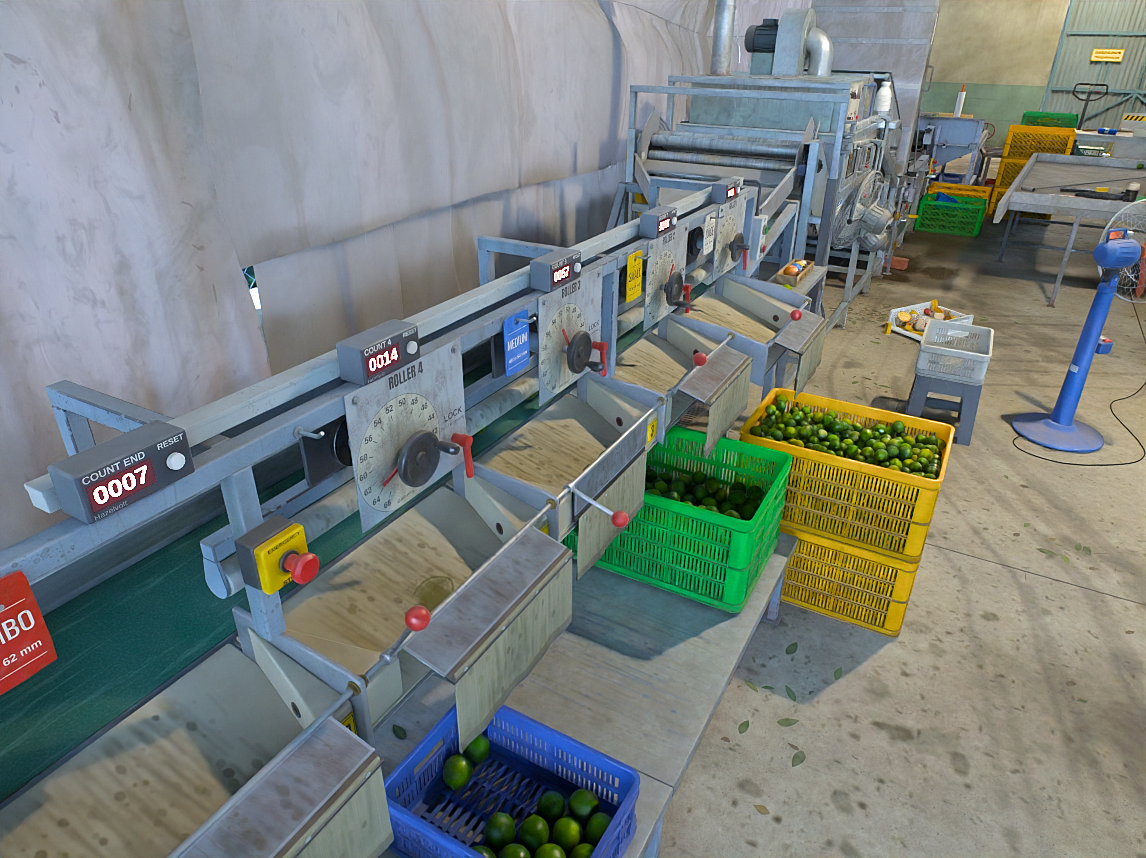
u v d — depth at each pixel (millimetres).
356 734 1056
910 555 2304
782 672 2322
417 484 1183
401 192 3169
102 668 1053
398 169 3118
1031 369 4494
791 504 2433
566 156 4248
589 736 1701
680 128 4049
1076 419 3908
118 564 1164
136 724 1015
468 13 3259
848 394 4140
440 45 3156
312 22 2592
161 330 2376
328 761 928
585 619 2040
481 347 1871
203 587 1197
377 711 1093
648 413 1761
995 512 3127
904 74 5501
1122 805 1935
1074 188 5799
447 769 1544
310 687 1038
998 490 3280
